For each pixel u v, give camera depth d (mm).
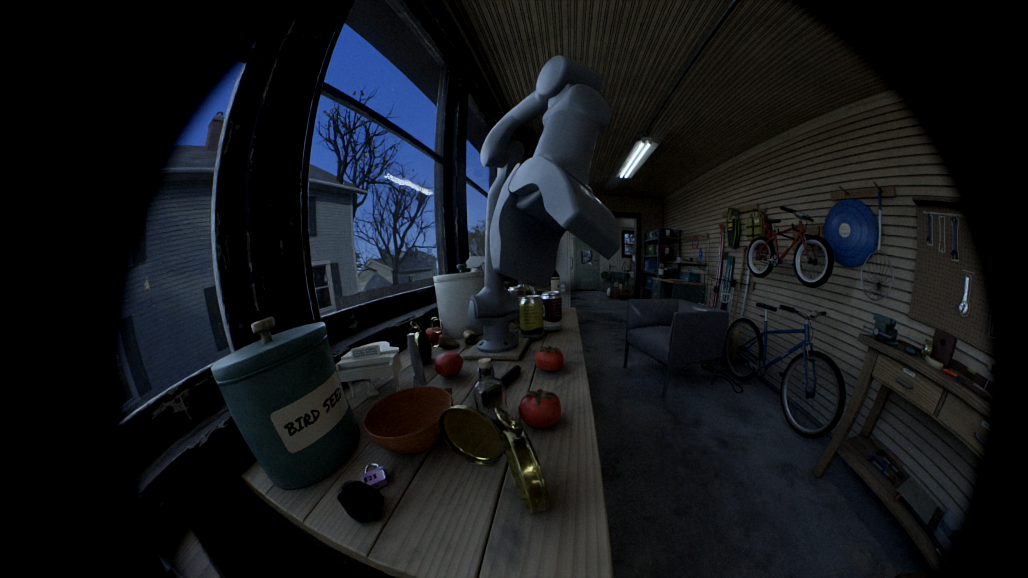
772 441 1284
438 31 395
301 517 146
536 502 169
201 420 130
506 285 1954
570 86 184
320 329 217
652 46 634
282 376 160
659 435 1515
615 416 1750
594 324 4317
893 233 465
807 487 865
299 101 144
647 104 1317
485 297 532
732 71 630
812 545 563
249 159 121
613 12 410
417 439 231
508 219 215
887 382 497
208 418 141
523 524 190
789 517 751
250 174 138
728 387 2042
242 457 185
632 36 580
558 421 337
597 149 2379
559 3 370
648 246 4633
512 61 854
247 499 178
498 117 1434
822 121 592
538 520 194
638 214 4544
